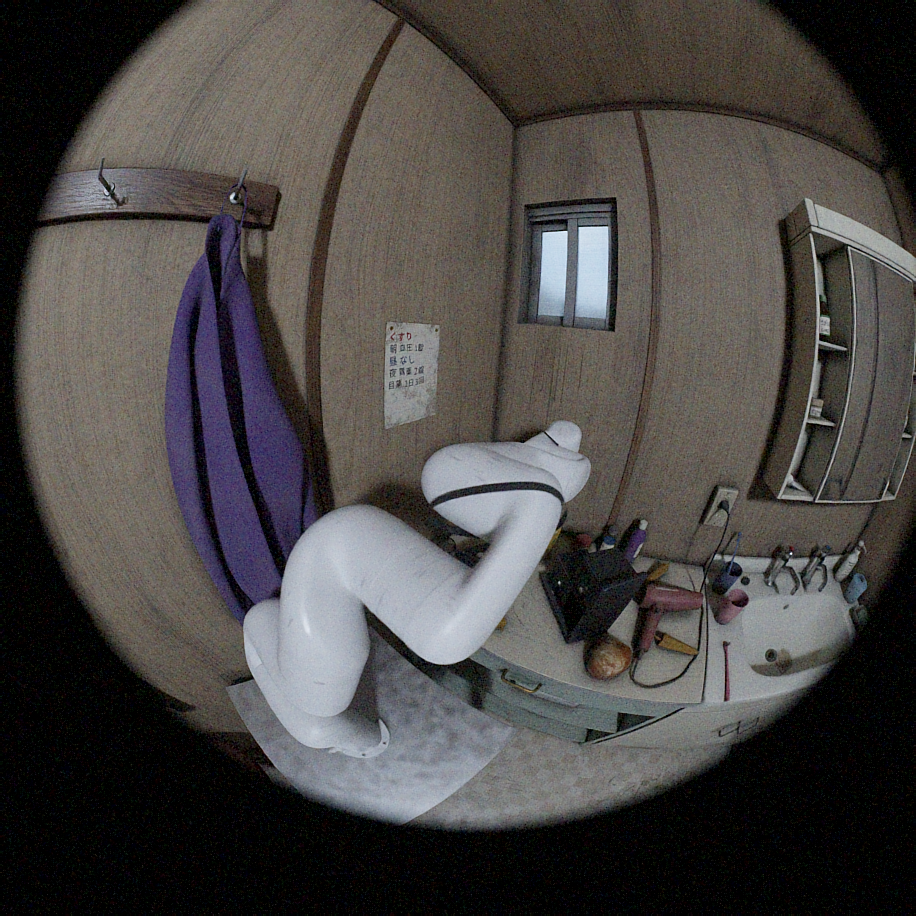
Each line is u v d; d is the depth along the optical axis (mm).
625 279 625
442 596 128
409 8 222
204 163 146
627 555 577
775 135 230
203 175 148
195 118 98
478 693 492
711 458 507
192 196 147
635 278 609
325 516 186
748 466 437
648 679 194
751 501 417
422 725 165
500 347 847
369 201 387
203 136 124
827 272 240
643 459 621
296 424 343
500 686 416
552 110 637
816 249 244
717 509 461
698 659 185
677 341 561
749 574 351
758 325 422
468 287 664
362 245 398
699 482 523
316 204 311
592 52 336
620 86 437
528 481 200
